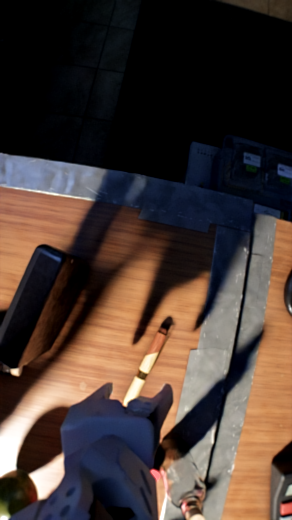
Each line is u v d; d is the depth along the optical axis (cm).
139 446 16.3
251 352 32.8
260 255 33.7
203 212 31.3
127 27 126.5
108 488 12.2
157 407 19.2
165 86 124.5
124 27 126.3
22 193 30.1
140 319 30.1
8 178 30.0
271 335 33.2
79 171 30.7
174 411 29.6
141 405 18.1
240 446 31.9
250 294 33.1
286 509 29.7
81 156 119.7
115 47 125.0
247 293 33.1
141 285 30.3
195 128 123.9
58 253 21.6
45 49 122.5
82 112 121.2
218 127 124.8
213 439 31.7
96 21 125.6
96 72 123.3
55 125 119.9
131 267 30.4
